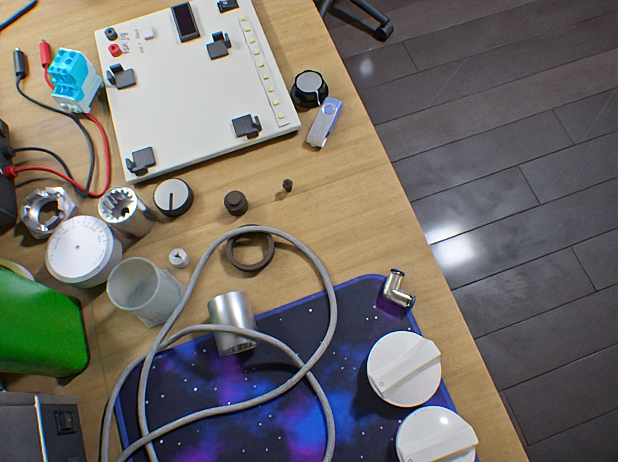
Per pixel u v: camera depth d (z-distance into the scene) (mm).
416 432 335
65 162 454
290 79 476
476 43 1546
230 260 400
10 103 484
